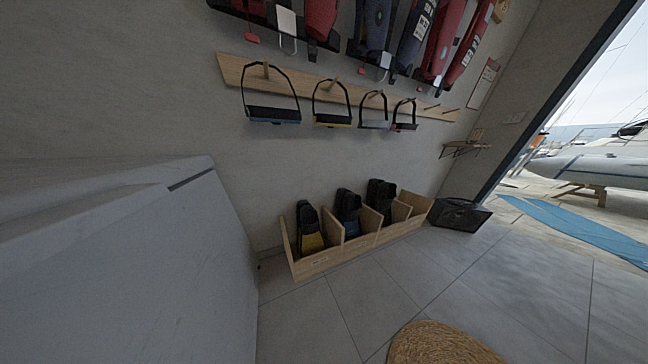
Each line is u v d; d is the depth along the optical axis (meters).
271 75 0.406
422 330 0.486
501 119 0.998
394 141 0.806
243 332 0.366
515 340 0.466
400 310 0.546
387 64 0.500
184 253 0.229
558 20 0.748
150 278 0.167
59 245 0.085
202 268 0.265
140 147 0.373
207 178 0.368
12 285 0.086
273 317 0.520
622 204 1.562
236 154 0.481
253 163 0.521
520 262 0.775
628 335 0.481
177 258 0.213
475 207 0.940
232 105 0.414
